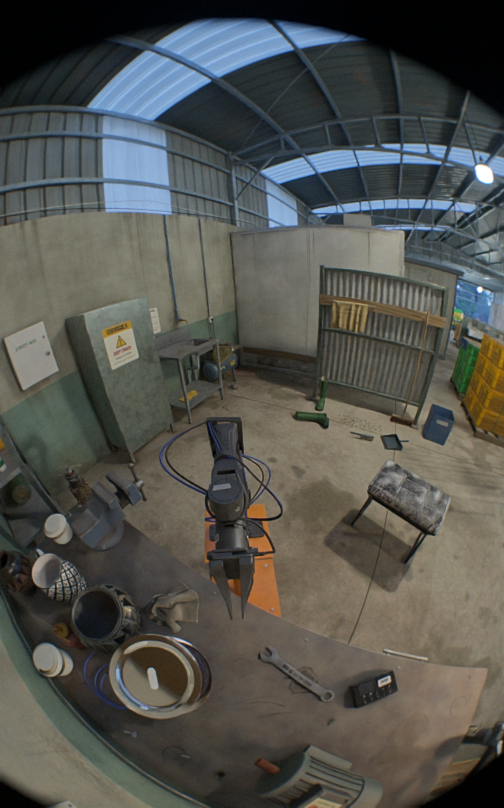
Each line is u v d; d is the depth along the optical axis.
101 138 0.859
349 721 0.227
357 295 2.183
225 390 3.583
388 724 0.179
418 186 2.597
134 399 2.151
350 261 2.395
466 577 1.002
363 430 2.554
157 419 2.485
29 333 1.327
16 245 0.965
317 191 4.075
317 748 0.176
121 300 2.076
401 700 0.226
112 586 0.490
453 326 7.832
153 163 1.527
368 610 1.082
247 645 0.453
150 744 0.199
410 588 1.114
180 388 3.279
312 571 1.384
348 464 2.152
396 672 0.302
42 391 1.694
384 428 2.550
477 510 1.411
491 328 5.033
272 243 2.778
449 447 2.139
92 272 1.681
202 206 2.456
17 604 0.466
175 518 1.831
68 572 0.510
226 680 0.375
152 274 2.250
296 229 2.476
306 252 2.630
